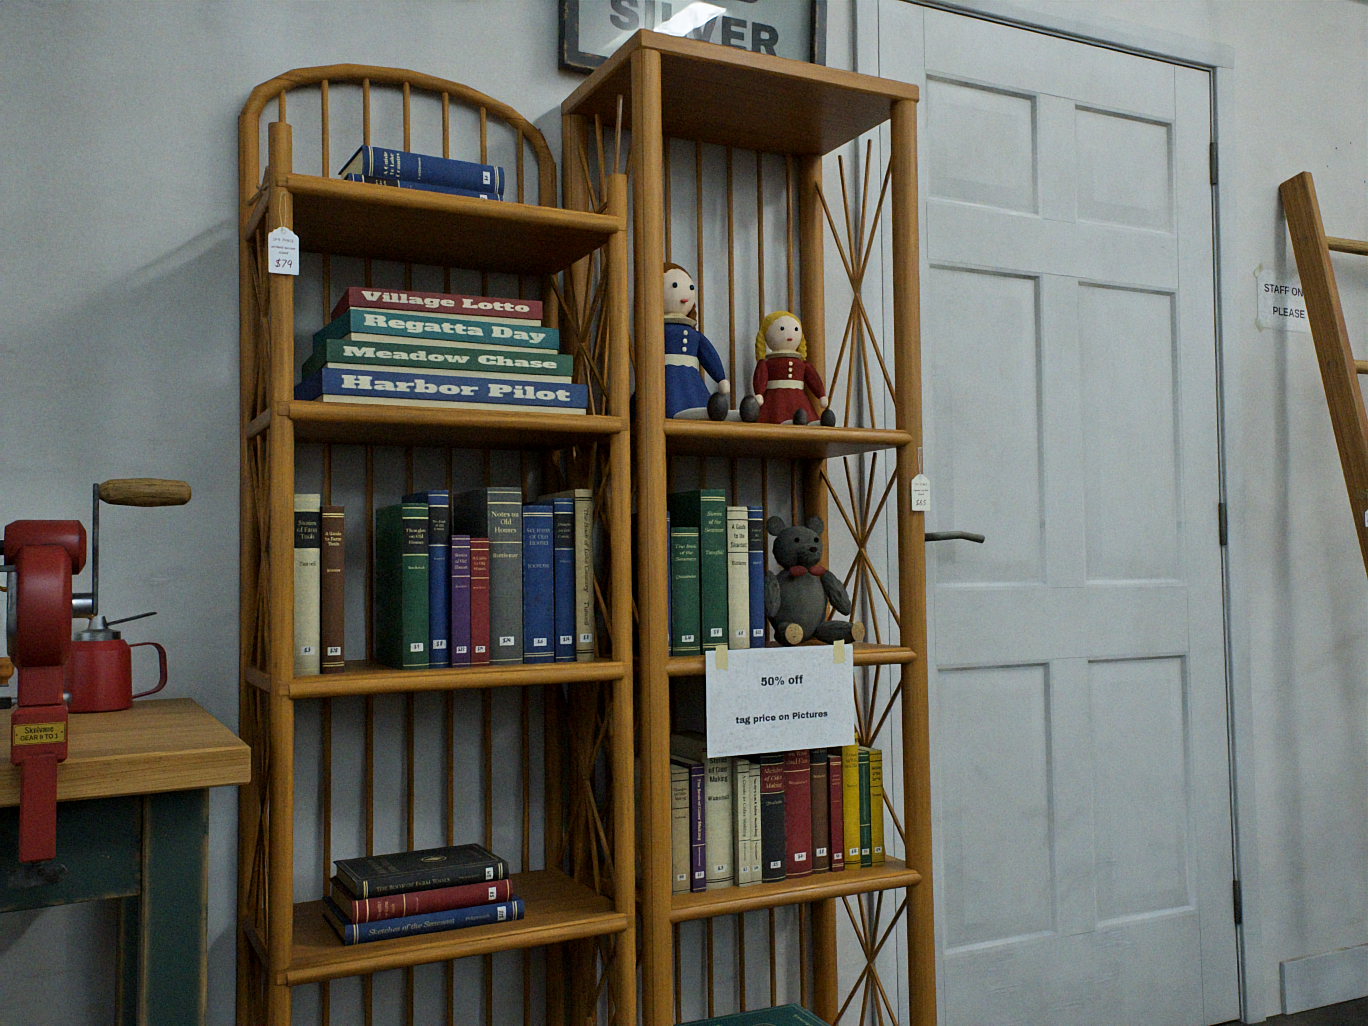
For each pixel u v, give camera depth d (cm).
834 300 225.6
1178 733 262.0
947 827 233.7
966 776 235.5
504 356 167.5
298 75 181.1
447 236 174.5
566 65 200.3
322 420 153.6
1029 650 243.4
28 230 167.0
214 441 176.3
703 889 179.9
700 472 209.8
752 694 178.5
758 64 183.9
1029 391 247.3
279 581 150.5
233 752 121.2
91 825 123.1
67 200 169.3
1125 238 259.8
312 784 180.4
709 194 214.7
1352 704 285.5
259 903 165.0
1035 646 244.1
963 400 239.1
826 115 202.1
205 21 178.4
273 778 149.6
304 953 154.1
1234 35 276.8
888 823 224.7
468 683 160.0
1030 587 244.4
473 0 196.7
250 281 176.5
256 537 175.5
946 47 240.2
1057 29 251.9
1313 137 287.5
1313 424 283.7
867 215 228.1
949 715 234.8
